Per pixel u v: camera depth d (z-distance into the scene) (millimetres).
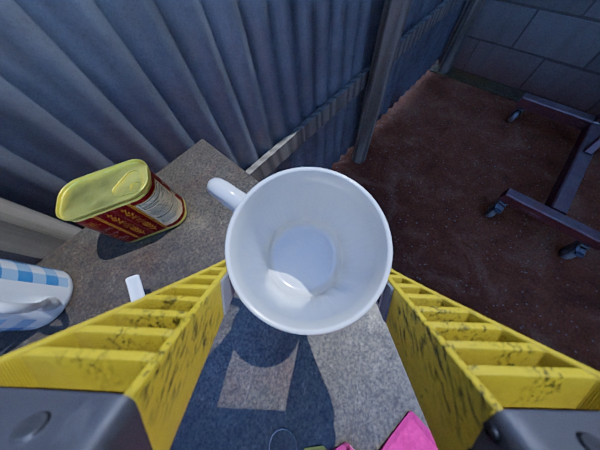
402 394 199
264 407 204
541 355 58
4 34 242
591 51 1159
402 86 1361
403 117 1453
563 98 1353
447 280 984
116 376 51
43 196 355
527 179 1173
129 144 402
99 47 303
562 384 51
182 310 74
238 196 112
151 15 322
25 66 271
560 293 922
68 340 57
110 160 401
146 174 234
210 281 88
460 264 1010
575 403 53
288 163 871
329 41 639
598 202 1083
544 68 1319
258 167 697
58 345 55
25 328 238
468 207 1131
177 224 295
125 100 370
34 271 239
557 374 50
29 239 288
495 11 1290
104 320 63
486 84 1518
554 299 914
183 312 66
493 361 59
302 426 195
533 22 1223
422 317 69
